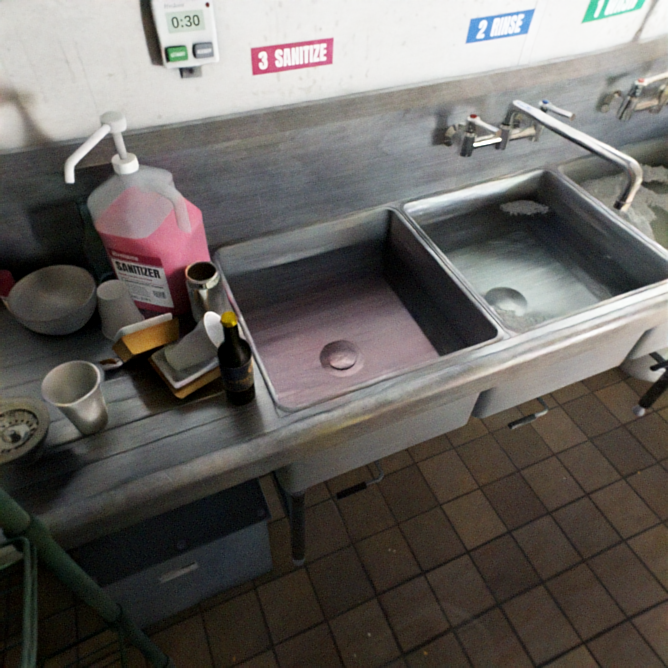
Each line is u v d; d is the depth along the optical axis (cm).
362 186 123.6
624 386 203.5
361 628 144.6
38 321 91.0
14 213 95.1
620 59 130.8
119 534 119.4
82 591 76.7
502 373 94.2
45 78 86.9
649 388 186.4
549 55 125.6
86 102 91.7
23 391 89.8
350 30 101.7
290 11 94.8
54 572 69.7
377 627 144.9
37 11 81.0
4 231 96.7
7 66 84.1
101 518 73.2
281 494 142.8
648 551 161.5
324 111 107.8
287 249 124.8
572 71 126.7
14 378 91.6
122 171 86.2
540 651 142.6
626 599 152.3
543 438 186.7
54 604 146.9
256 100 103.7
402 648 141.6
